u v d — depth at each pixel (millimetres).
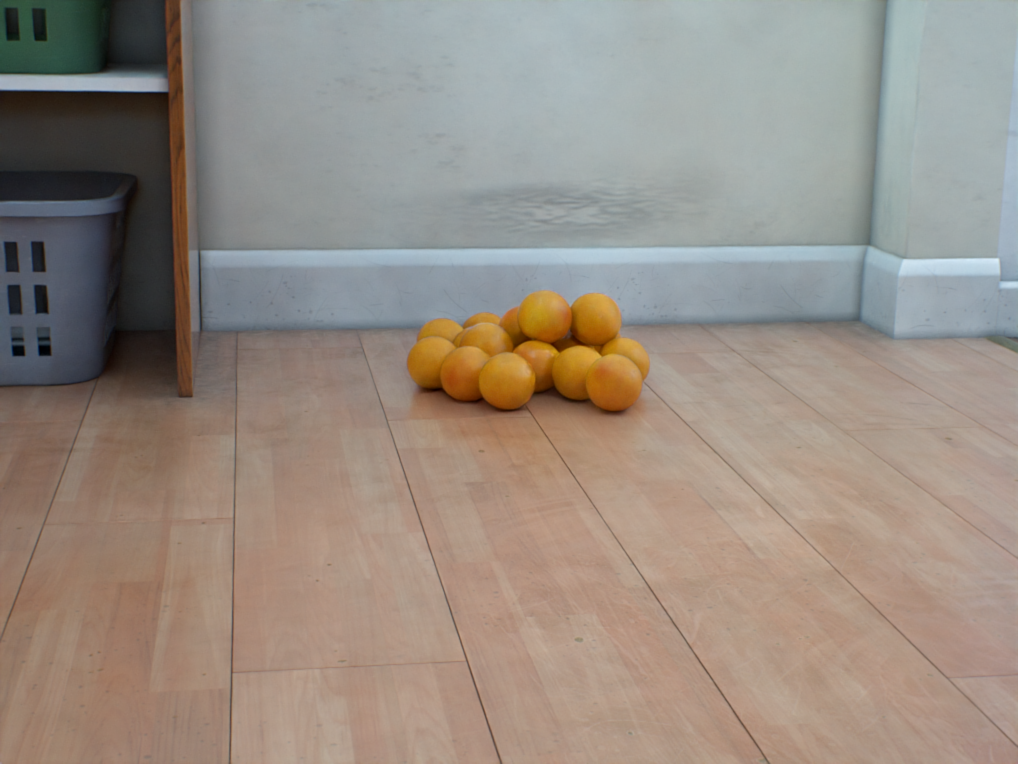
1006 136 2739
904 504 1869
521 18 2728
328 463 1992
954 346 2727
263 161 2716
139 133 2674
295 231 2750
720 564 1660
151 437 2095
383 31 2698
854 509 1847
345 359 2556
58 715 1294
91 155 2671
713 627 1494
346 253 2764
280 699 1328
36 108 2641
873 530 1775
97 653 1414
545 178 2796
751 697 1346
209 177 2708
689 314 2876
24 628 1467
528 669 1394
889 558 1687
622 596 1567
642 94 2789
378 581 1596
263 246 2748
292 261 2748
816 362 2590
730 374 2498
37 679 1360
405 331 2775
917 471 2000
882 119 2846
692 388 2405
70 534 1719
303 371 2471
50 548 1676
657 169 2823
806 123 2846
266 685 1354
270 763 1218
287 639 1450
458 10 2709
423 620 1499
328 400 2299
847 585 1607
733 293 2879
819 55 2822
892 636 1481
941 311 2776
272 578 1600
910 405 2325
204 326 2747
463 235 2797
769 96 2824
